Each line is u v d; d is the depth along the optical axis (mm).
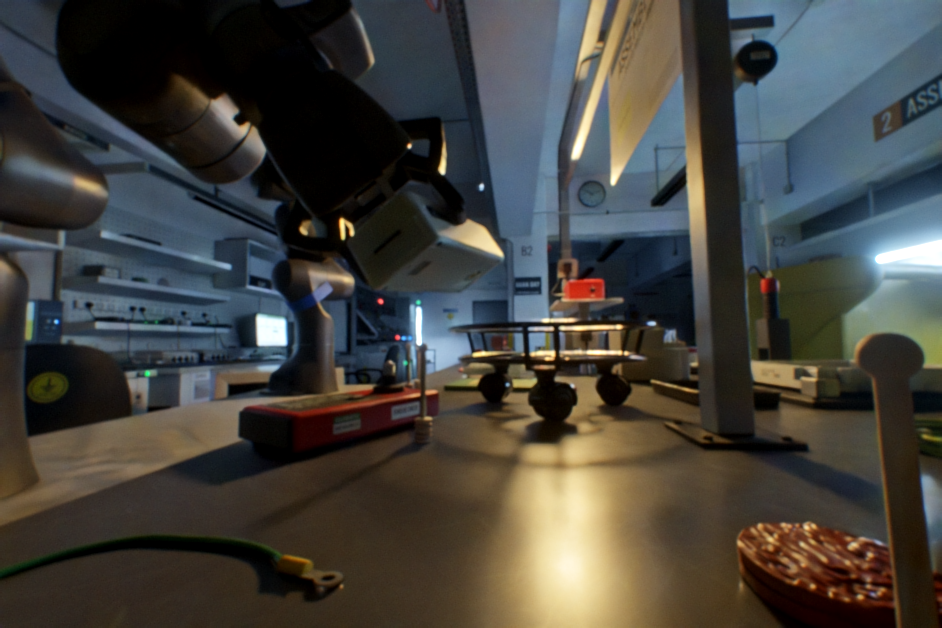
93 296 2419
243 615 155
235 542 207
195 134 360
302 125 302
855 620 136
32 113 417
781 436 392
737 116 3708
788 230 4553
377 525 231
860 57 2949
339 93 306
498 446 403
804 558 163
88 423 1064
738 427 413
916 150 2804
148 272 2787
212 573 184
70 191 433
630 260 9795
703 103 440
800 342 1759
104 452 512
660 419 531
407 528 227
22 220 419
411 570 185
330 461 359
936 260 2791
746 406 413
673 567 184
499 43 1742
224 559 196
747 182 4737
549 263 10358
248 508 257
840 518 232
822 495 267
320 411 394
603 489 283
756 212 4605
